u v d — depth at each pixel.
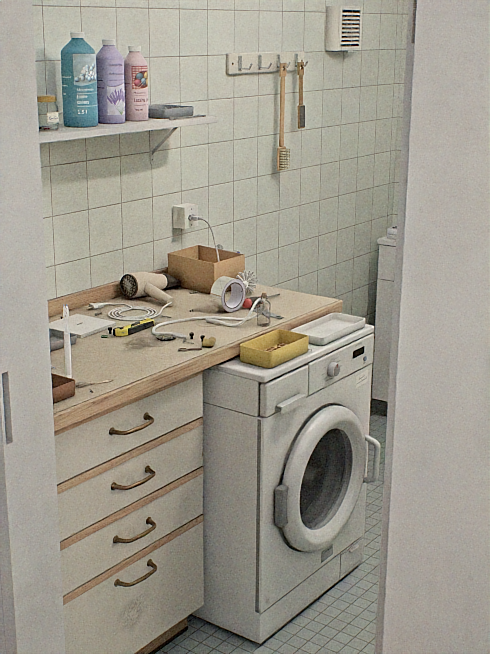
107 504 2.559
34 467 2.227
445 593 1.461
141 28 3.194
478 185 1.287
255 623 2.962
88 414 2.398
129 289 3.255
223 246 3.748
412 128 1.337
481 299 1.319
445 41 1.277
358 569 3.413
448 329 1.364
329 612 3.163
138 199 3.325
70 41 2.841
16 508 2.205
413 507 1.469
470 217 1.305
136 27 3.175
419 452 1.441
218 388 2.835
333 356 3.008
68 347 2.524
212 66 3.511
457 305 1.346
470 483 1.391
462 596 1.441
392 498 1.493
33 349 2.162
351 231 4.495
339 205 4.371
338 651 2.967
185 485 2.816
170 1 3.280
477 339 1.336
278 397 2.799
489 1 1.225
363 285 4.673
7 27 1.955
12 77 1.987
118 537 2.607
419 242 1.367
